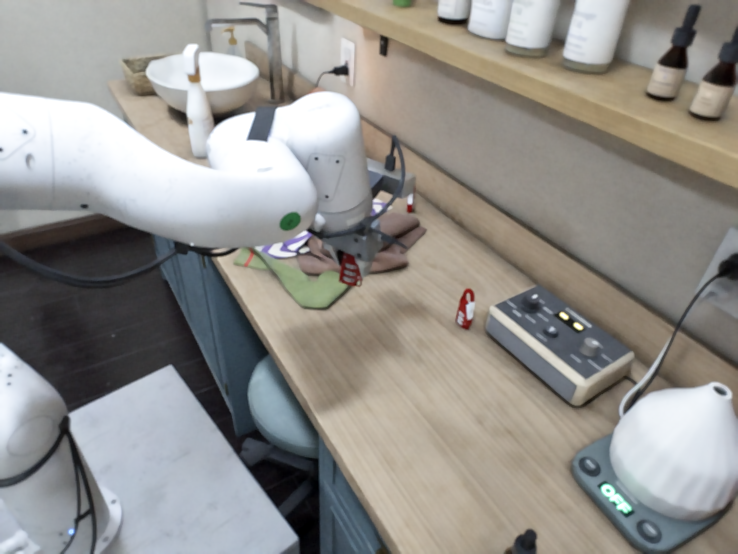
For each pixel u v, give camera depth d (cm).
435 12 95.2
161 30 227.2
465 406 76.2
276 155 45.7
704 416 57.4
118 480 80.5
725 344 74.2
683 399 59.8
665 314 80.9
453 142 112.7
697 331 77.2
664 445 59.1
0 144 34.9
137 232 263.1
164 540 73.7
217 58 169.1
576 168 87.4
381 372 80.7
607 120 59.3
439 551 59.6
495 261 105.8
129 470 81.9
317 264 100.2
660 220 77.3
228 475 82.0
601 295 88.2
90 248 250.4
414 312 92.2
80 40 213.7
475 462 69.0
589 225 88.4
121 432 87.3
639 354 85.0
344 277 67.9
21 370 58.5
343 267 67.5
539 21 70.1
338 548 94.9
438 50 80.3
